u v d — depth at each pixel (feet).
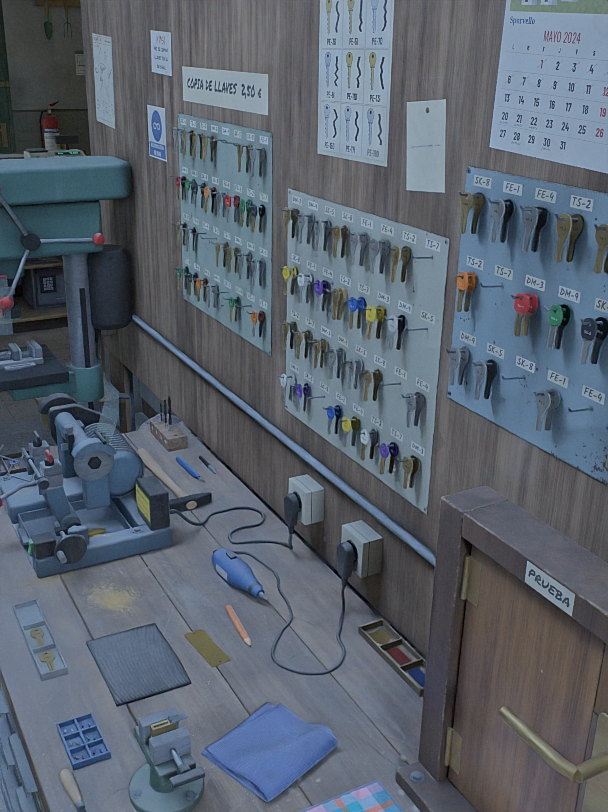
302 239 5.229
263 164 5.512
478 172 3.769
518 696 3.370
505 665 3.410
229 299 6.134
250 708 4.423
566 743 3.169
